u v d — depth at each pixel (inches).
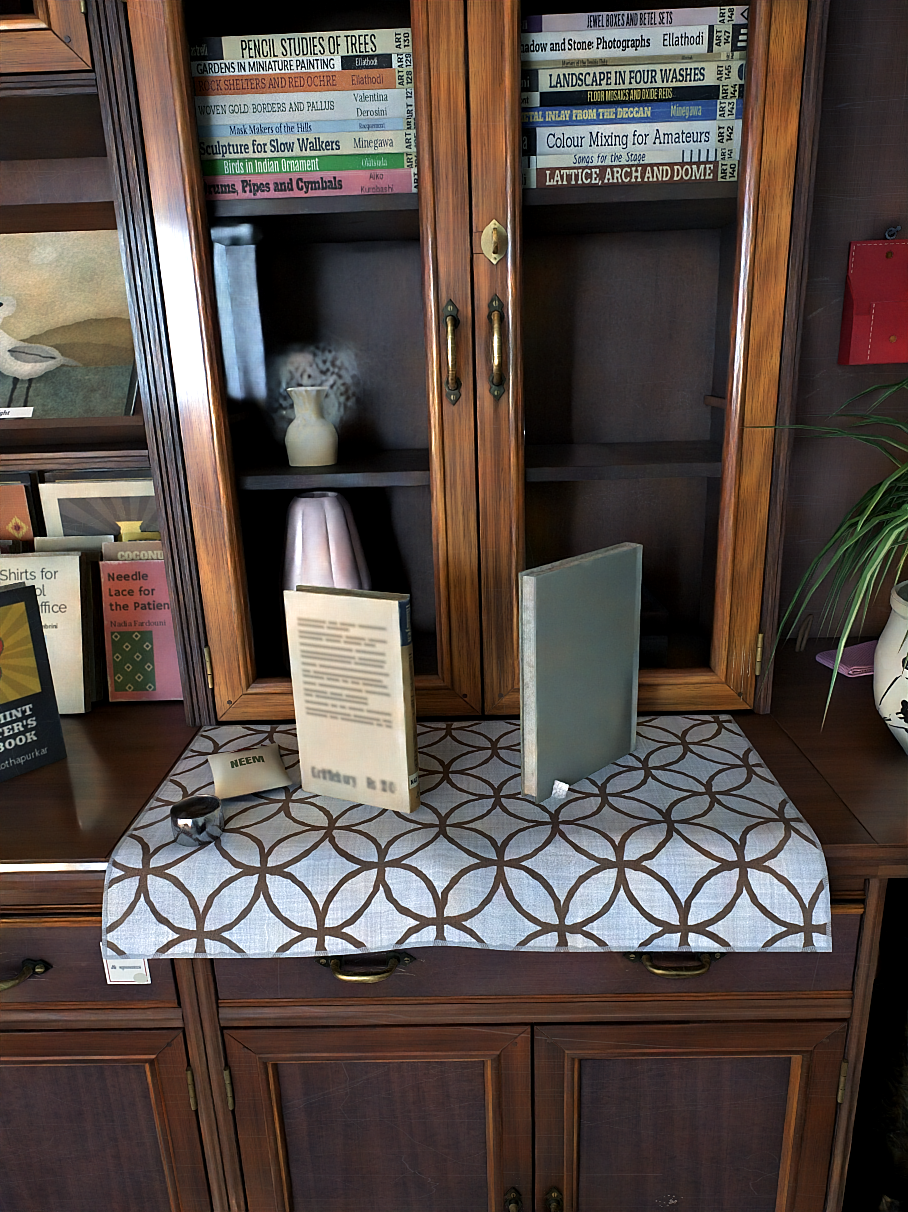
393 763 30.30
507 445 34.80
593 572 30.56
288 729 38.00
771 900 27.43
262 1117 33.47
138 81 31.08
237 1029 32.23
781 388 33.93
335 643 29.82
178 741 37.28
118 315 37.85
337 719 30.77
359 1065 33.01
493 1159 33.95
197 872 28.15
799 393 43.68
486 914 27.07
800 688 40.74
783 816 29.64
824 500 45.31
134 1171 34.85
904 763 33.25
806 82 30.72
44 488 44.06
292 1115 33.82
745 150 31.56
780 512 35.33
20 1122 34.16
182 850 28.84
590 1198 34.89
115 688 41.39
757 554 36.01
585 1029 31.93
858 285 41.93
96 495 44.10
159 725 38.98
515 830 29.30
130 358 36.80
